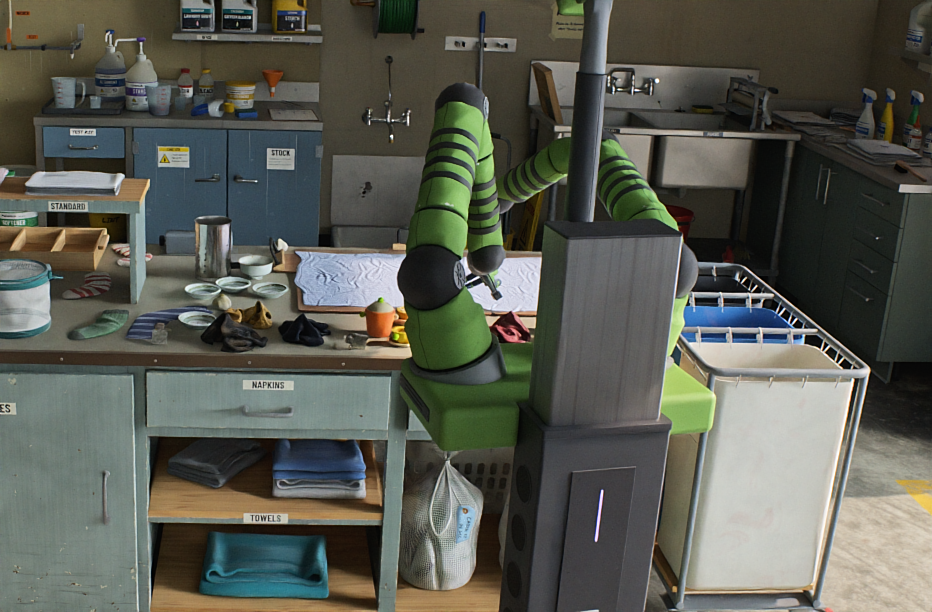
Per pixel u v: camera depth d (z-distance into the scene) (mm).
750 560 3107
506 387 2189
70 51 5910
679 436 3171
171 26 6179
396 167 6432
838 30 6267
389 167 6431
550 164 2702
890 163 5205
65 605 3067
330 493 3084
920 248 4942
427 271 2152
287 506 3056
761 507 3061
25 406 2895
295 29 5999
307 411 2921
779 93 6366
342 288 3331
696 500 3028
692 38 6265
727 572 3113
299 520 3034
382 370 2910
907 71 5929
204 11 5958
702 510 3052
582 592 2137
